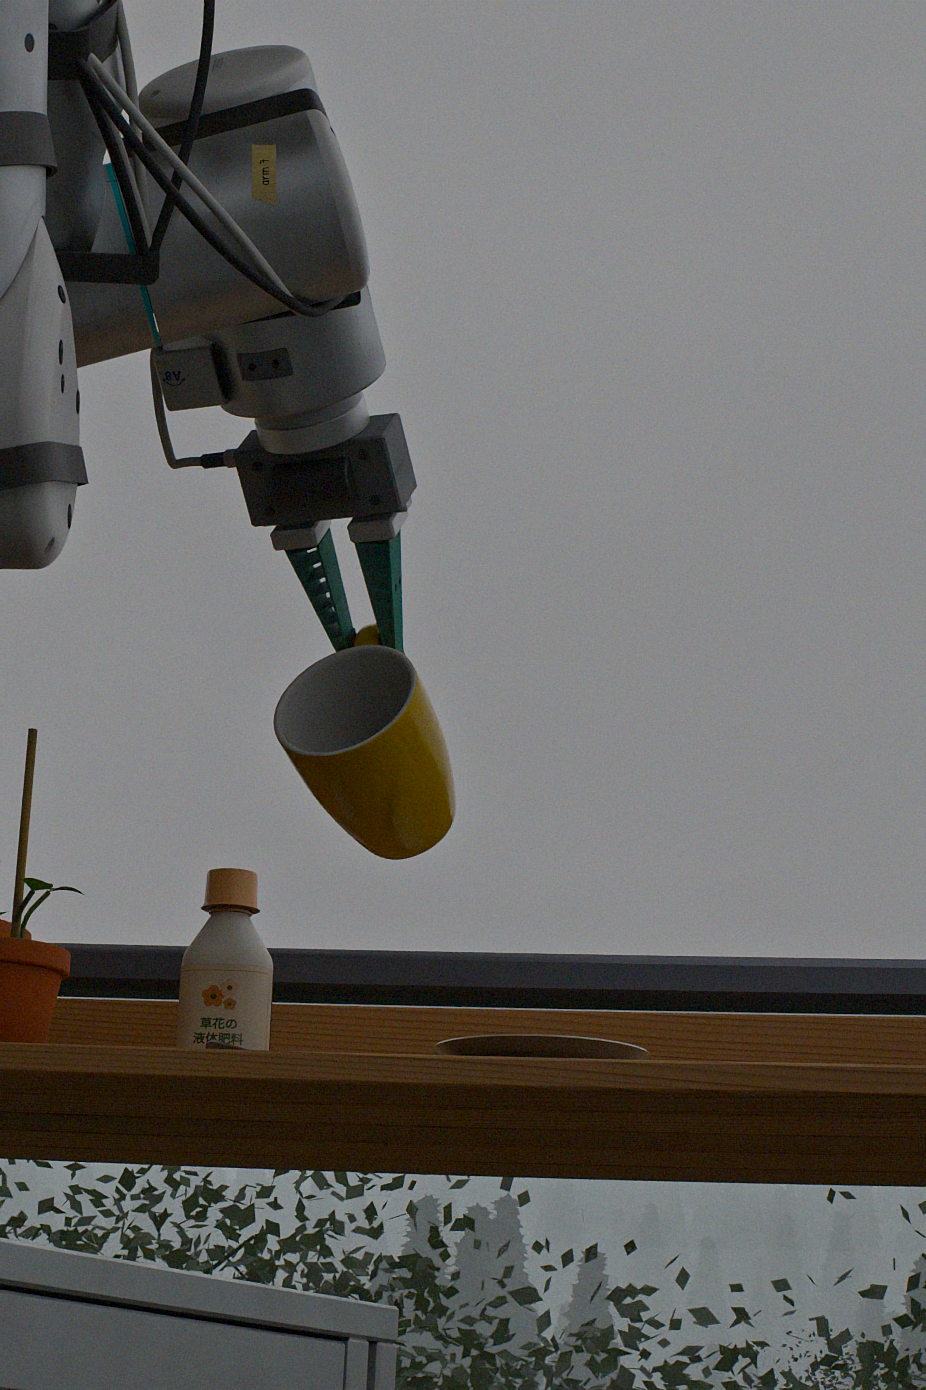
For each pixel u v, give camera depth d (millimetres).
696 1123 1786
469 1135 1901
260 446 1740
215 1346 1176
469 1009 2141
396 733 1711
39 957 1868
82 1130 2002
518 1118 1809
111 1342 1121
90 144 1512
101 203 1550
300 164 1542
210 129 1581
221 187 1545
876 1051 2064
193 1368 1163
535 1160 2008
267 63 1626
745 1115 1742
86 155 1515
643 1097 1693
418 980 2172
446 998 2172
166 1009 2191
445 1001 2185
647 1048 2103
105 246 1548
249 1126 1924
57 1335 1095
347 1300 1255
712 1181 2071
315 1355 1234
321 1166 2115
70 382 1349
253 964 2052
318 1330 1235
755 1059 2083
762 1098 1671
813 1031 2078
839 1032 2074
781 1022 2085
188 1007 2055
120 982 2225
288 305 1563
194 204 1545
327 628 1786
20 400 1282
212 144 1563
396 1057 1707
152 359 1712
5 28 1297
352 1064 1712
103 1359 1116
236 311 1573
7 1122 1988
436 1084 1699
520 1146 1945
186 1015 2055
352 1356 1254
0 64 1297
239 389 1691
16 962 1864
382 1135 1927
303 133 1550
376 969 2181
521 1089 1690
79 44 1469
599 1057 1744
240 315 1578
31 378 1286
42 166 1328
